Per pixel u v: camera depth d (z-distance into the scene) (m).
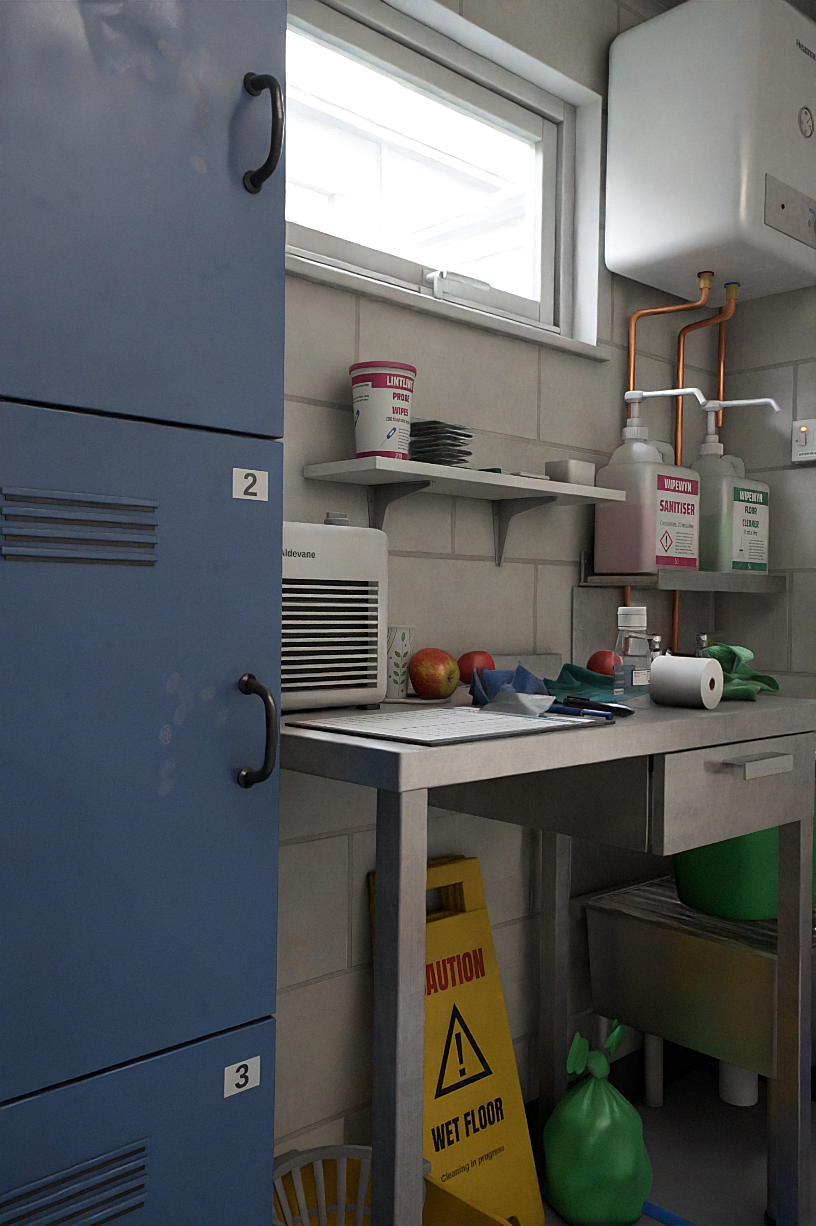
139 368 0.929
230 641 0.999
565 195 2.134
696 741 1.358
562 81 2.052
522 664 1.944
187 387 0.963
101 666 0.910
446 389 1.828
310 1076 1.651
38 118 0.865
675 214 1.969
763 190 1.903
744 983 1.815
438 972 1.729
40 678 0.873
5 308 0.848
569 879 2.083
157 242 0.940
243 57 0.999
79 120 0.889
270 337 1.025
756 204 1.888
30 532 0.862
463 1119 1.709
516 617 1.967
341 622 1.342
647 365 2.240
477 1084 1.743
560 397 2.043
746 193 1.878
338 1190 1.475
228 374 0.992
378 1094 1.061
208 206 0.975
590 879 2.127
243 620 1.009
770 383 2.342
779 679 2.325
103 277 0.905
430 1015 1.701
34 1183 0.878
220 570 0.990
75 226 0.887
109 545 0.911
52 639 0.879
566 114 2.131
